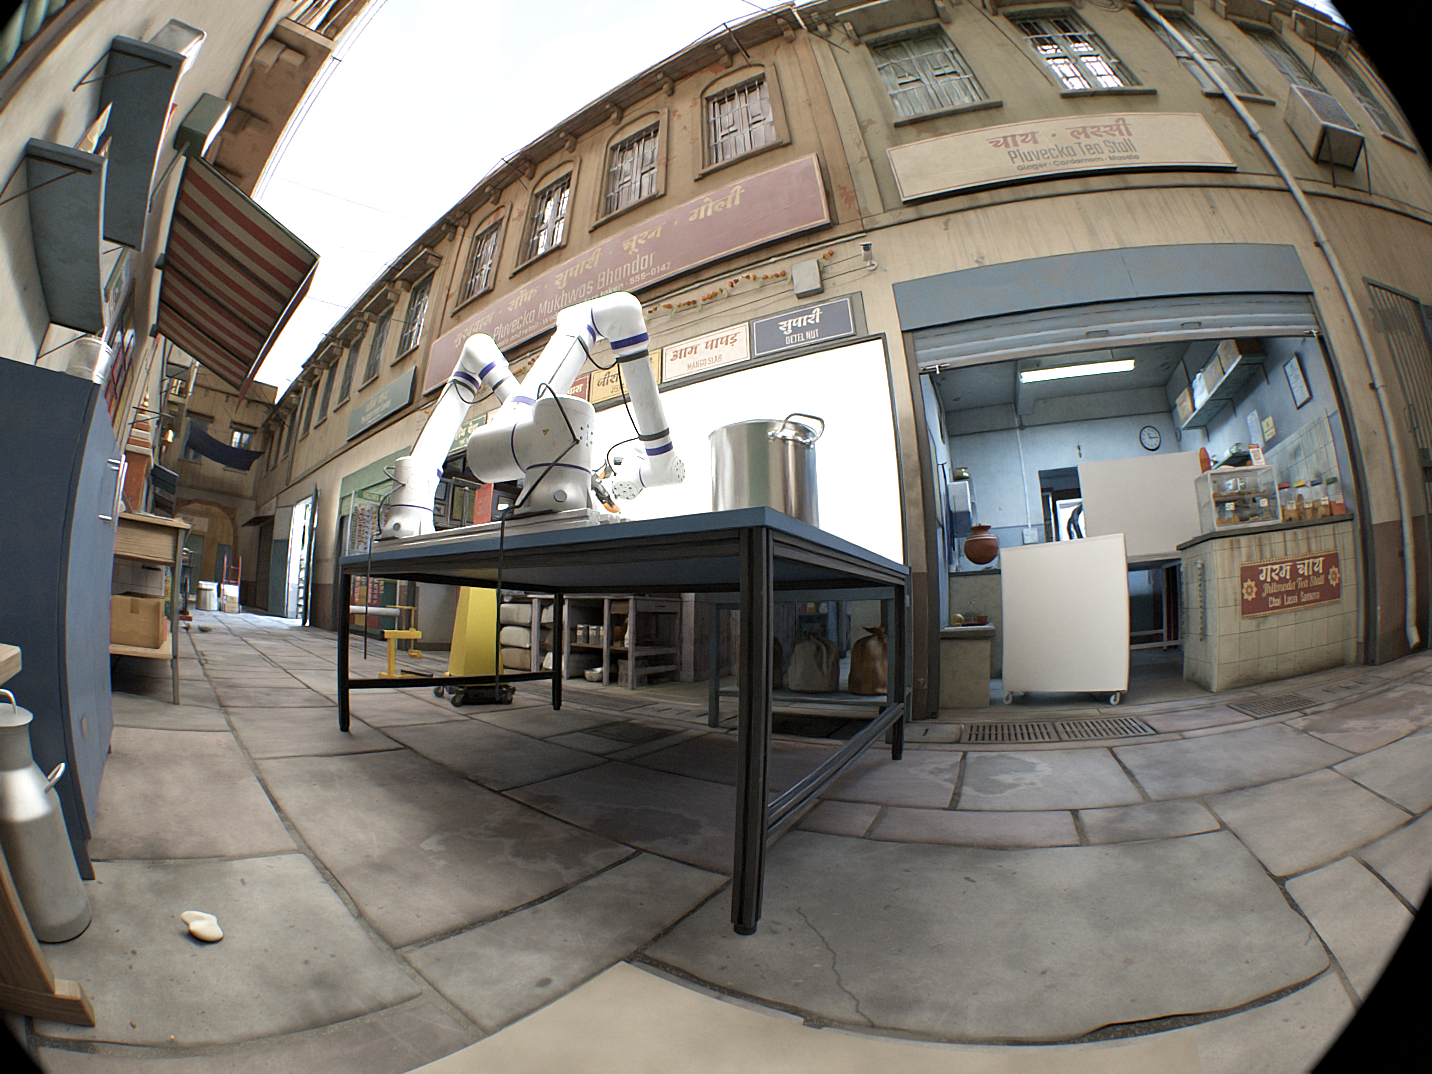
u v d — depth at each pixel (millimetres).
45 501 371
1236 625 1542
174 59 365
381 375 6882
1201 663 1783
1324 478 1299
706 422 2477
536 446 1158
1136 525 2704
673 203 3854
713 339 3389
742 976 570
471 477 5958
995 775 1349
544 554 1094
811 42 3247
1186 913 372
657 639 4073
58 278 500
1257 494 1535
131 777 705
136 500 2876
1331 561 1123
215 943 364
